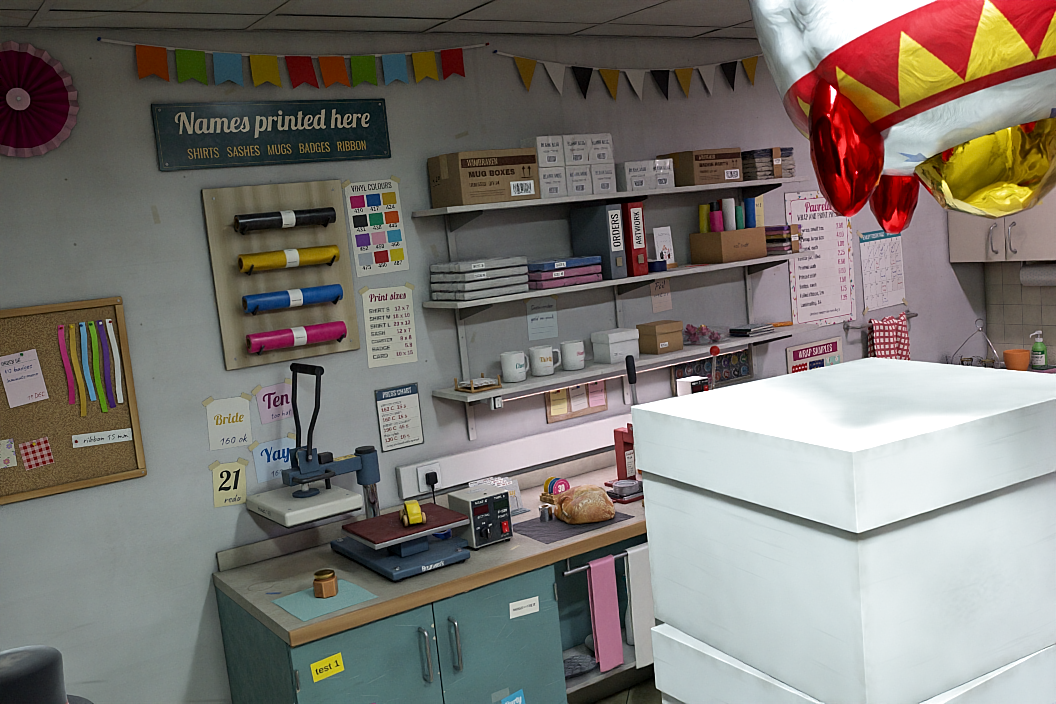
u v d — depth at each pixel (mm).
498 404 3340
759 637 815
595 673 3565
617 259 3583
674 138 4025
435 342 3482
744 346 3976
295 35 3153
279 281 3150
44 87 2751
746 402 891
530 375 3583
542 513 3275
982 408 776
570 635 3787
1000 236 4813
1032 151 626
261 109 3097
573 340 3804
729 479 814
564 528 3185
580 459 3825
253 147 3090
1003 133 623
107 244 2882
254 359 3119
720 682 854
